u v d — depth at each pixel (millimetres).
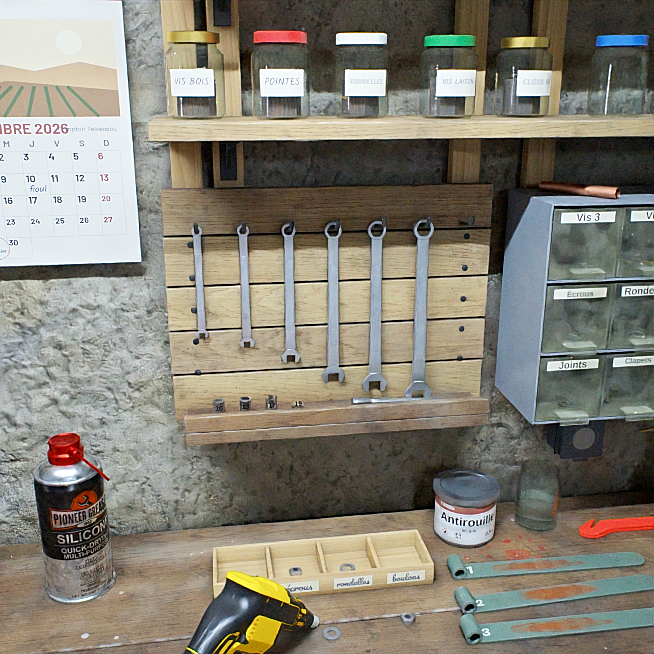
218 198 1103
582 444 1302
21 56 1038
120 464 1263
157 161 1130
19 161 1076
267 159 1155
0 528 1255
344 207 1136
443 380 1249
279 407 1200
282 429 1131
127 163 1100
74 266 1154
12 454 1226
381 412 1149
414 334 1184
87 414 1234
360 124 955
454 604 1117
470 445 1365
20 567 1200
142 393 1237
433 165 1199
